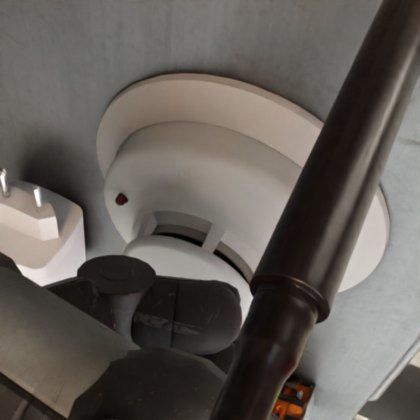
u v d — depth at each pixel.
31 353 0.116
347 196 0.081
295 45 0.211
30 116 0.303
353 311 0.313
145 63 0.246
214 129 0.239
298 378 0.391
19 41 0.267
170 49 0.235
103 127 0.279
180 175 0.243
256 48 0.219
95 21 0.241
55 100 0.286
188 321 0.197
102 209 0.339
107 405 0.106
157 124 0.253
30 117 0.304
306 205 0.080
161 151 0.241
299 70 0.218
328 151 0.086
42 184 0.346
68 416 0.110
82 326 0.123
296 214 0.080
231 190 0.237
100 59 0.255
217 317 0.198
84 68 0.263
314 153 0.087
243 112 0.234
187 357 0.118
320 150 0.087
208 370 0.116
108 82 0.263
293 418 0.374
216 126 0.240
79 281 0.196
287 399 0.381
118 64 0.253
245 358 0.070
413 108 0.211
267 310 0.072
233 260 0.243
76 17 0.243
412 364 2.061
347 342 0.337
